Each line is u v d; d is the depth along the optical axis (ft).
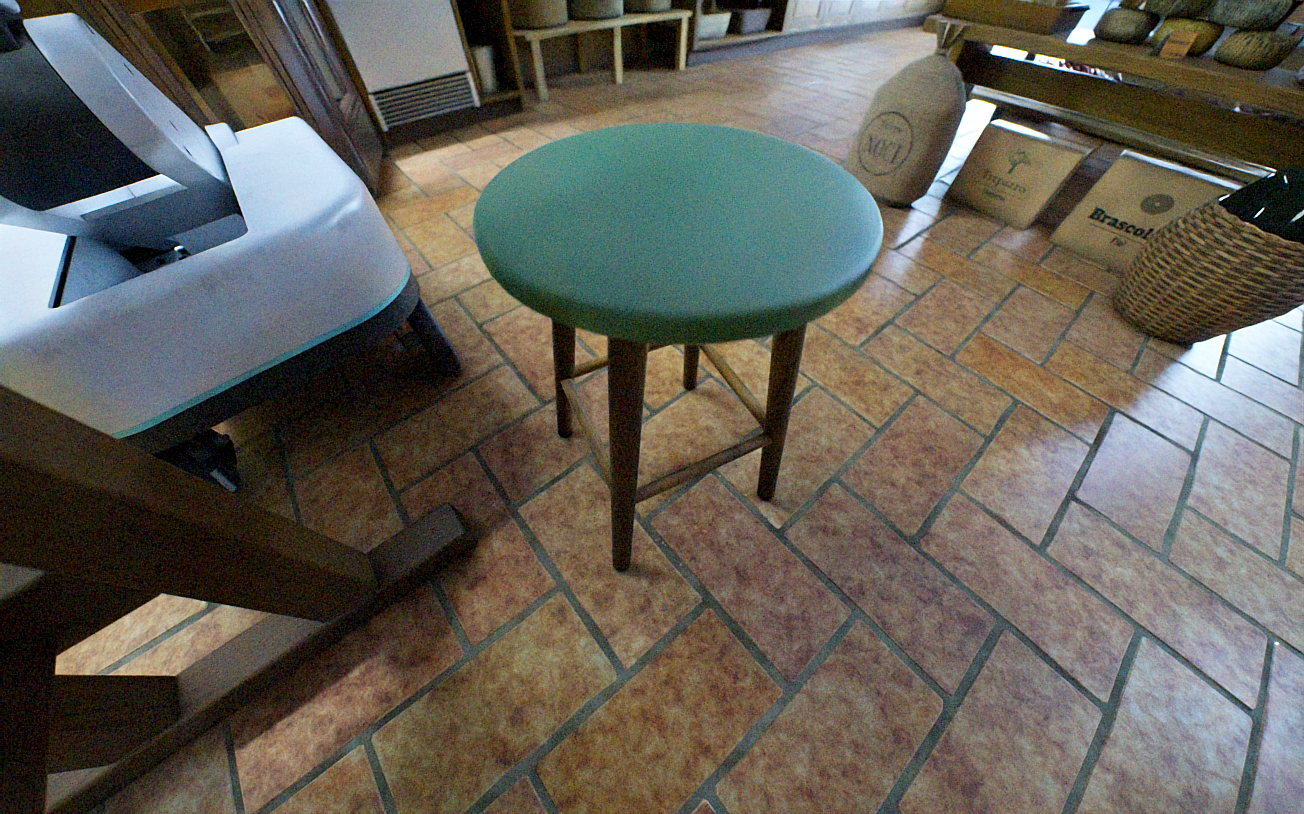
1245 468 2.080
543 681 1.573
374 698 1.528
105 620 0.904
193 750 1.406
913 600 1.728
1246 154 2.618
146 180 1.859
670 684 1.563
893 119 3.411
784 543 1.907
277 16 2.789
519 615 1.729
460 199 4.086
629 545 1.654
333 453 2.229
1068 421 2.301
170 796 1.320
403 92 4.773
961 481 2.081
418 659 1.616
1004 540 1.876
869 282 3.133
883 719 1.470
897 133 3.438
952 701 1.499
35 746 0.718
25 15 2.764
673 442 2.249
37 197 1.067
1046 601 1.701
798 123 5.417
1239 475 2.054
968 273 3.225
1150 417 2.311
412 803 1.335
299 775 1.373
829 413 2.356
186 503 0.910
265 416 2.397
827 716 1.484
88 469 0.721
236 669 1.414
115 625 1.667
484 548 1.902
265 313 1.464
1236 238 2.171
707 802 1.340
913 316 2.884
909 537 1.907
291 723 1.469
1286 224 2.018
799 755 1.413
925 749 1.411
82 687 1.103
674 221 0.827
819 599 1.745
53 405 1.201
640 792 1.359
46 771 0.712
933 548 1.865
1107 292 3.090
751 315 0.666
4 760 0.668
